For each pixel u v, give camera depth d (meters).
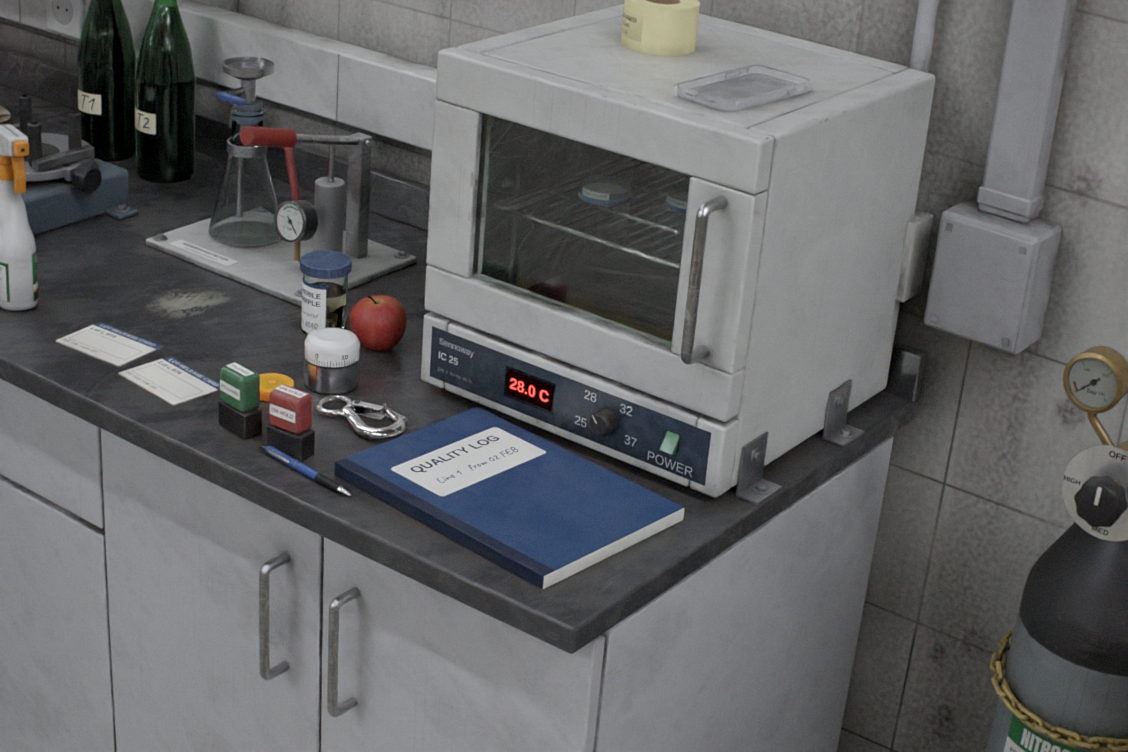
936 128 2.125
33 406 2.195
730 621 2.001
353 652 1.982
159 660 2.202
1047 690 1.950
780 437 2.027
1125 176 2.006
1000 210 2.065
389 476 1.925
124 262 2.423
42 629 2.338
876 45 2.137
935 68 2.102
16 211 2.219
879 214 2.054
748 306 1.866
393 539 1.842
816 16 2.171
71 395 2.074
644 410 1.964
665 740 1.965
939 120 2.119
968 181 2.122
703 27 2.160
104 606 2.236
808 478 2.048
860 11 2.135
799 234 1.908
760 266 1.862
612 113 1.871
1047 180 2.063
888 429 2.195
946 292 2.099
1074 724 1.940
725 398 1.898
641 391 1.974
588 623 1.740
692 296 1.834
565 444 2.059
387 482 1.913
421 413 2.098
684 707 1.977
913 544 2.319
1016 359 2.155
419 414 2.095
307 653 2.029
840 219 1.976
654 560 1.848
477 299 2.055
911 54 2.085
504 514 1.874
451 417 2.059
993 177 2.058
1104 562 1.901
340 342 2.105
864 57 2.102
